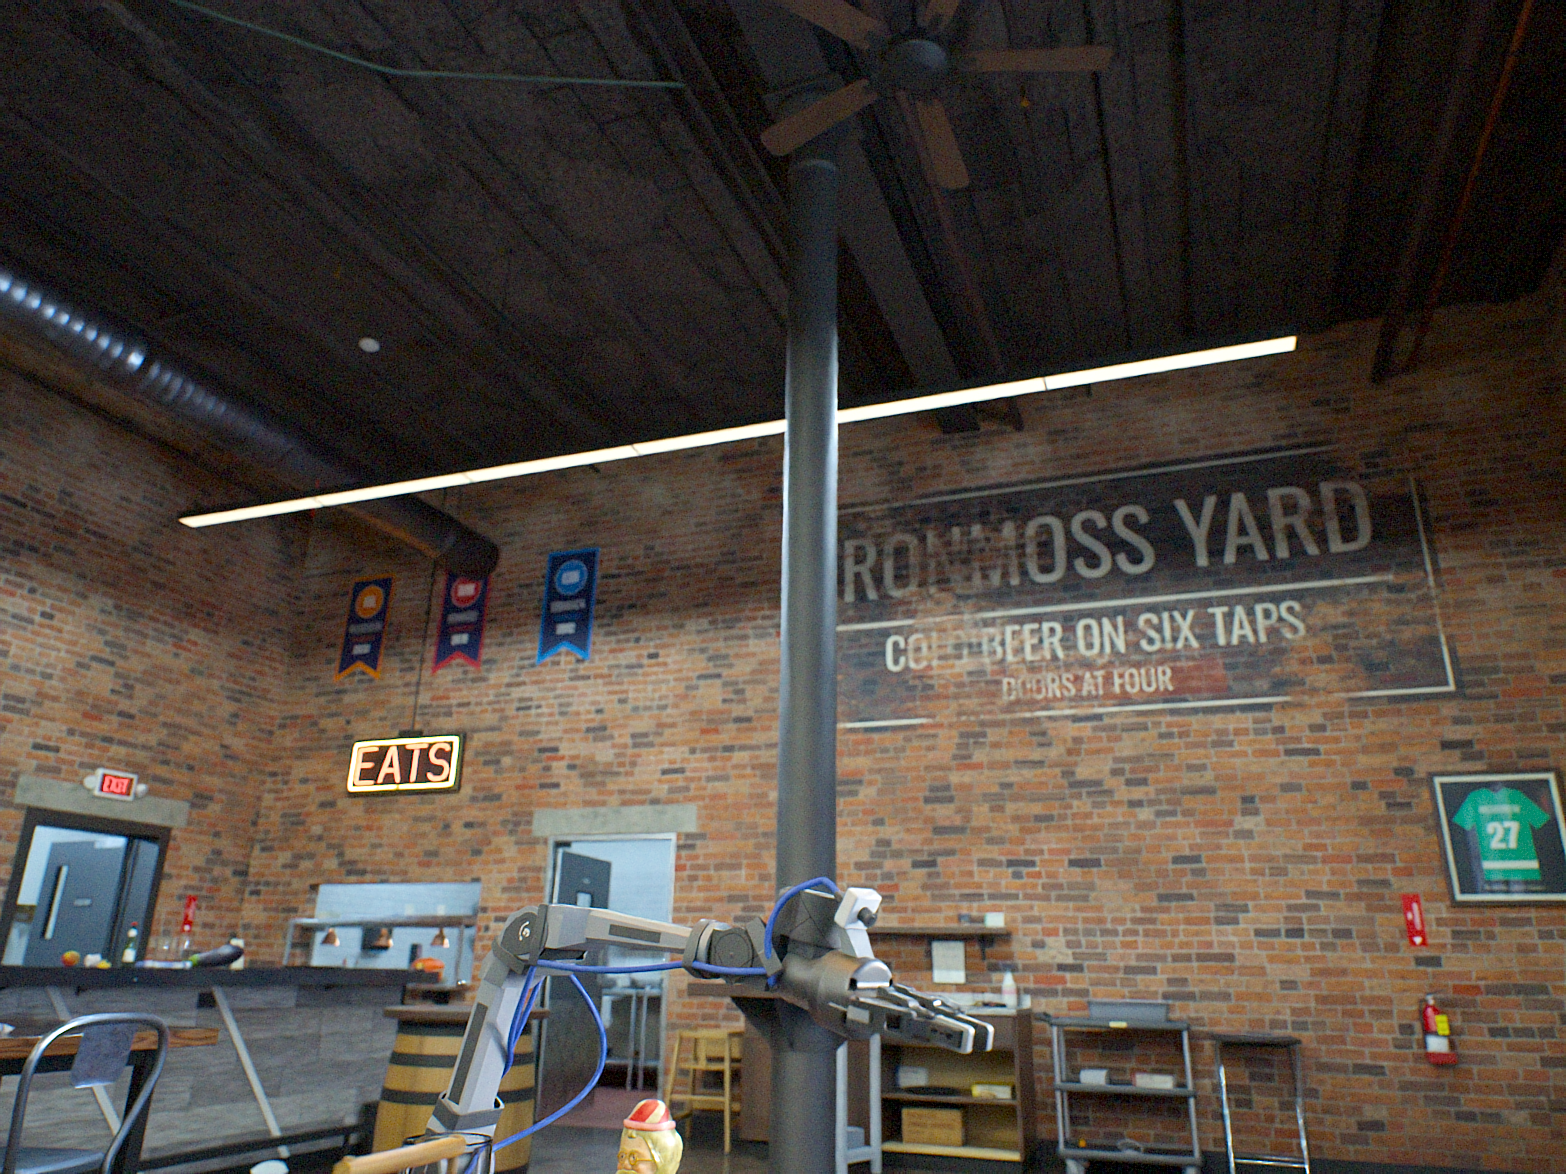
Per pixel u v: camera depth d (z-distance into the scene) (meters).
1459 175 6.318
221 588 9.687
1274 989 6.572
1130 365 5.277
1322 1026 6.423
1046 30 5.404
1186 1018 6.687
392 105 5.958
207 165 6.436
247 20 5.437
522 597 9.577
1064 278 6.828
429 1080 4.412
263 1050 5.981
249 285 7.504
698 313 7.794
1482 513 7.028
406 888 11.108
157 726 8.942
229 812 9.522
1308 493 7.460
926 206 6.579
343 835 9.421
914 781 7.782
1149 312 7.584
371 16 5.365
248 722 9.815
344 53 5.623
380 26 5.423
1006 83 5.730
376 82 5.805
